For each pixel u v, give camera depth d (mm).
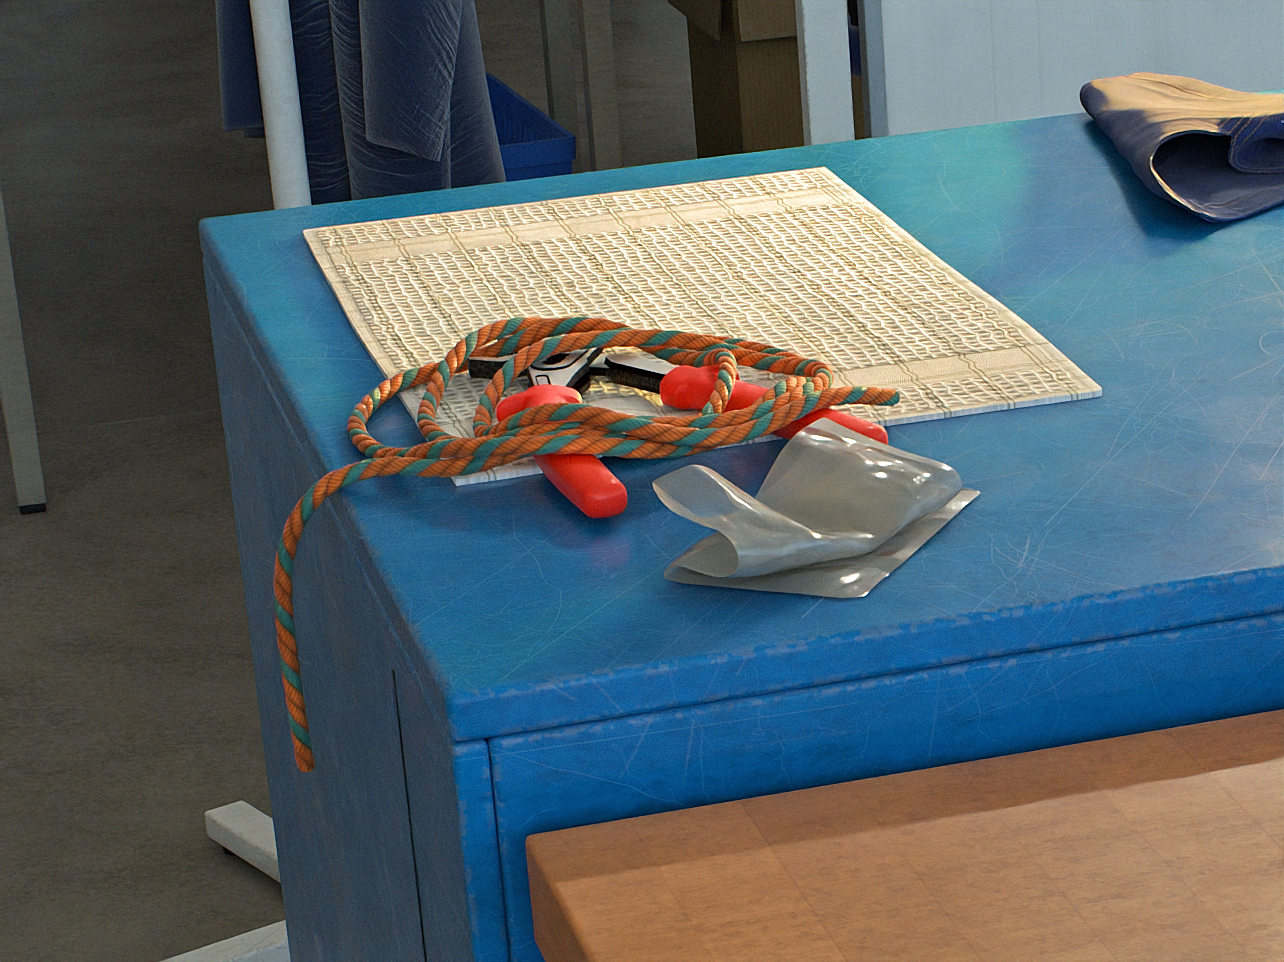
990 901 1332
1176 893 1331
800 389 1641
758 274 1898
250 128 3304
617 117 4796
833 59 3312
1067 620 1466
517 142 5084
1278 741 1453
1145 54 3404
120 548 4609
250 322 1878
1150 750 1450
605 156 4809
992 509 1564
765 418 1616
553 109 5290
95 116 6767
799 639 1437
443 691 1408
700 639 1441
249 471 1999
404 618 1483
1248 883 1336
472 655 1436
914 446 1644
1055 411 1681
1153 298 1838
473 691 1404
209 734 4042
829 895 1343
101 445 4991
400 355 1796
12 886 3702
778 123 5432
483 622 1469
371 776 1673
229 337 1990
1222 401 1683
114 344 5425
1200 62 3422
